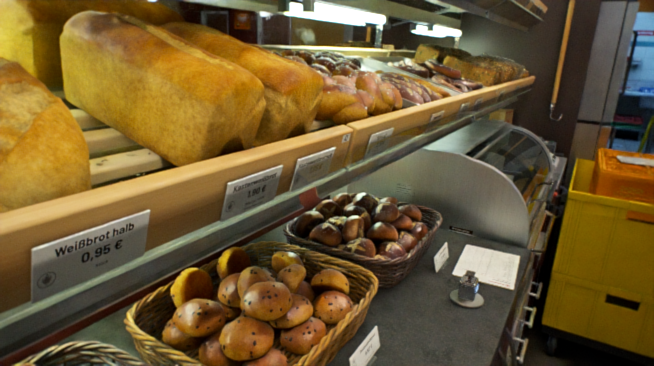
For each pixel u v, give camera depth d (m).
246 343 0.725
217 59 0.478
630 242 1.965
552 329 2.224
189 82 0.436
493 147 1.716
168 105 0.450
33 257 0.290
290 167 0.541
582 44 2.422
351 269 1.006
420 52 1.759
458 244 1.352
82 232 0.316
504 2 1.554
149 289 1.024
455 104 1.134
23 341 0.366
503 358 1.052
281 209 0.667
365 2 1.572
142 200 0.356
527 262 1.262
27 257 0.291
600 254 2.036
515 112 2.667
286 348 0.817
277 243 1.099
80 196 0.321
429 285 1.108
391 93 0.852
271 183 0.509
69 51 0.512
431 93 1.117
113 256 0.350
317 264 1.051
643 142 7.139
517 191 1.339
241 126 0.482
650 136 7.331
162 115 0.457
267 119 0.551
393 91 0.875
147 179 0.368
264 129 0.558
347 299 0.933
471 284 1.014
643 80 8.614
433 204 1.481
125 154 0.464
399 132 0.844
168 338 0.809
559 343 2.384
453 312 0.999
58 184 0.330
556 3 2.440
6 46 0.559
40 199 0.323
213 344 0.771
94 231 0.323
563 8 2.429
